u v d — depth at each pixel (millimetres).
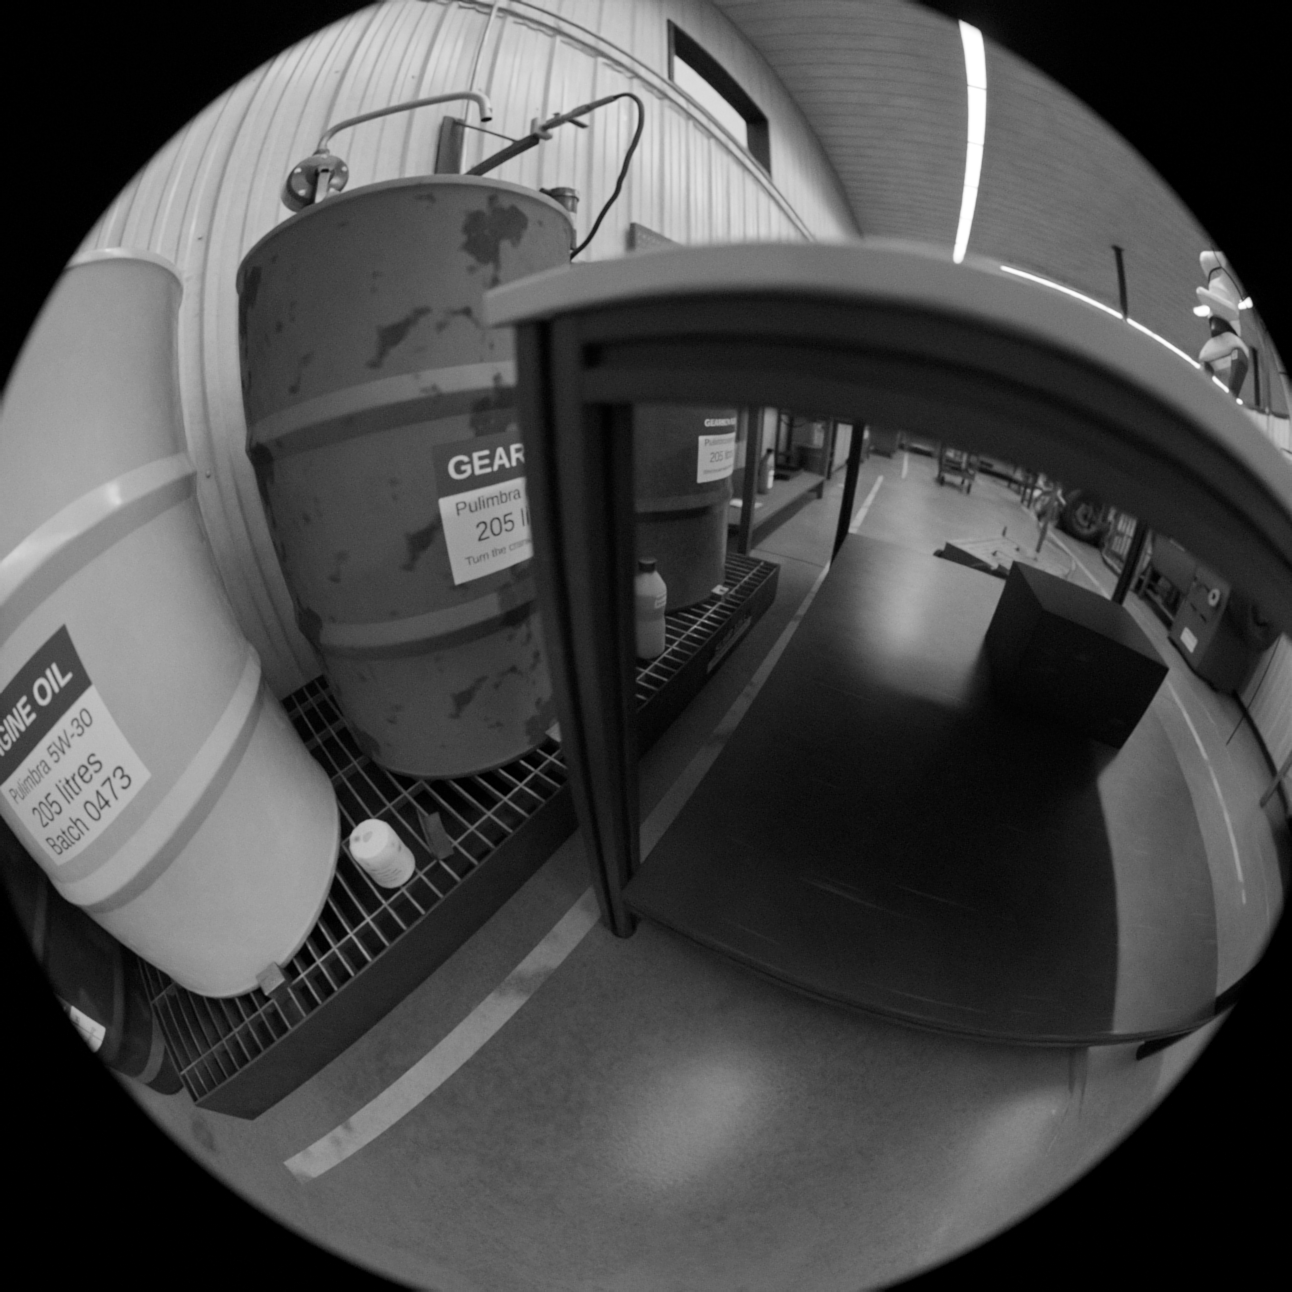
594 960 540
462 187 252
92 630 133
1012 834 436
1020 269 3421
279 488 380
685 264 109
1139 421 55
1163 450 52
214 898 244
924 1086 282
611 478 218
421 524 450
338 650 506
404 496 423
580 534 211
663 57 618
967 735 620
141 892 148
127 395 122
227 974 234
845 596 1061
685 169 1260
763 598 1366
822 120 1779
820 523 2377
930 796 523
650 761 904
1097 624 521
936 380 103
